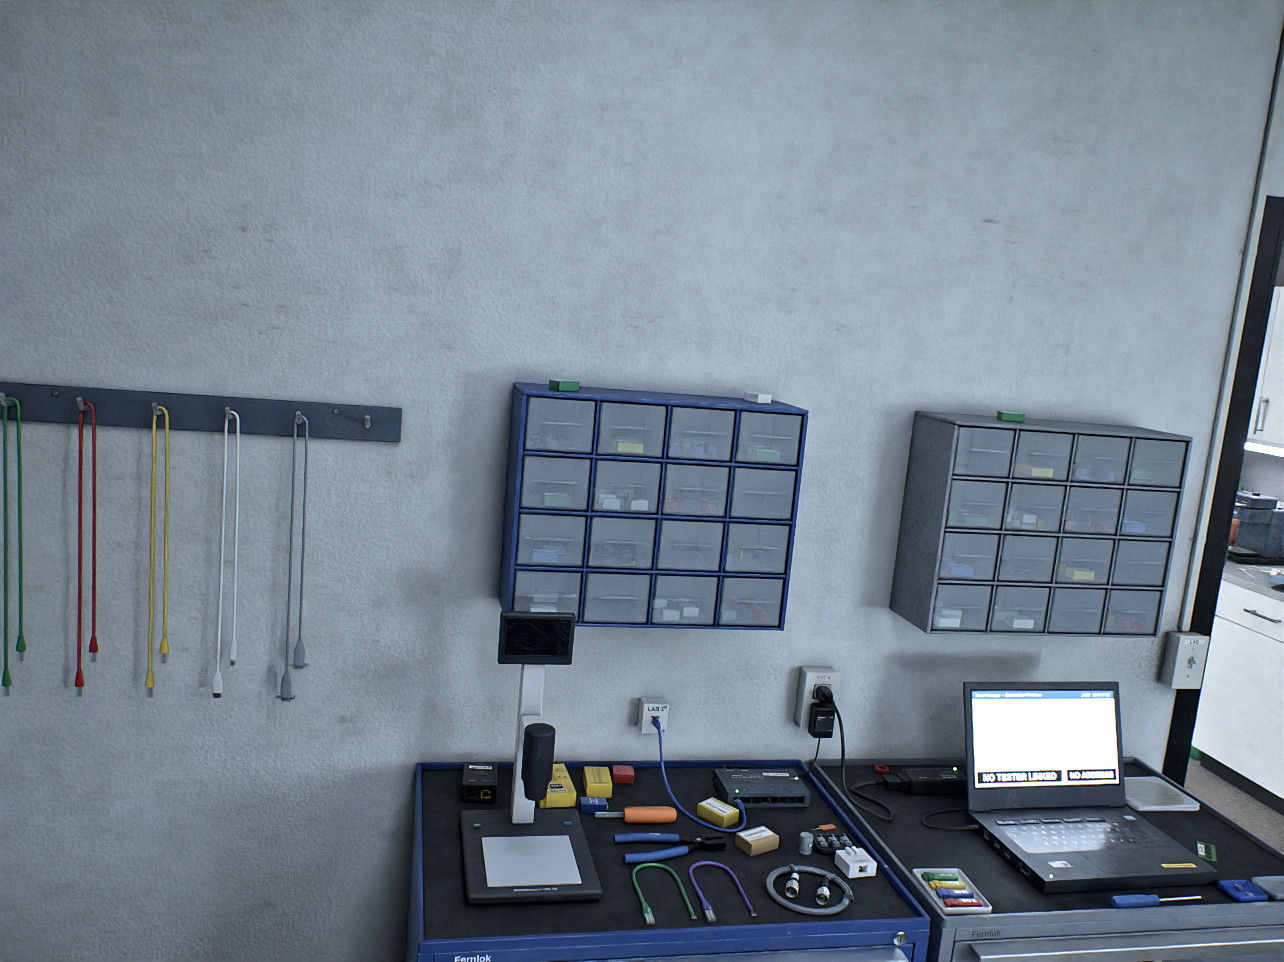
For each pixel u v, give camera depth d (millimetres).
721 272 1911
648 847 1736
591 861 1636
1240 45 2049
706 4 1823
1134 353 2118
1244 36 2048
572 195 1831
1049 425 1964
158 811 1865
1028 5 1945
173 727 1845
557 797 1837
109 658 1802
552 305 1857
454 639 1925
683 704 2043
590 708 2004
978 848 1834
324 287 1771
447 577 1902
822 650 2086
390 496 1855
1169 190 2071
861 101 1910
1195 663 2217
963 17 1923
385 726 1926
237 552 1817
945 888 1676
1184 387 2156
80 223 1677
